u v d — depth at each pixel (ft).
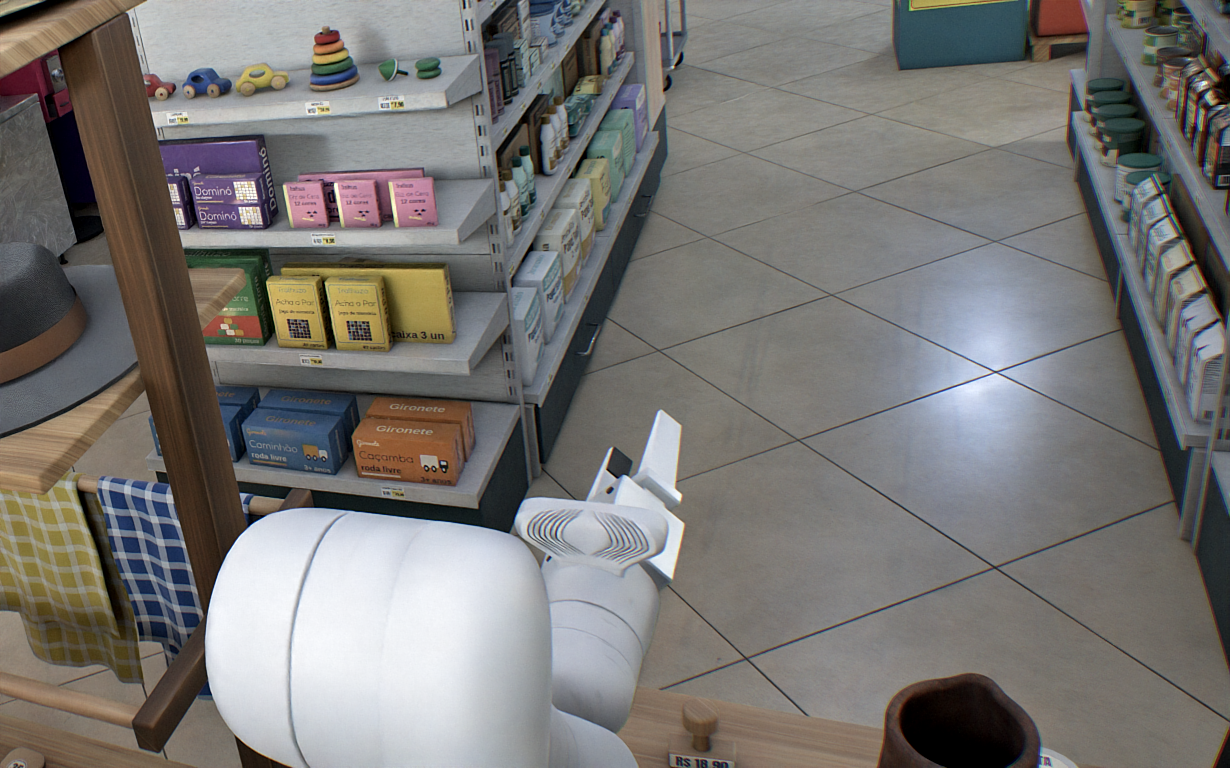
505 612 1.179
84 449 3.331
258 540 1.335
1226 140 8.006
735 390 10.686
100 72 3.136
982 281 11.325
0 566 5.425
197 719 8.569
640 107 14.035
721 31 20.682
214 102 9.111
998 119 14.619
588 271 11.660
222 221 9.324
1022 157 13.512
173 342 3.472
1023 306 10.768
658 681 7.849
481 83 8.710
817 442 9.720
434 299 8.720
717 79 18.441
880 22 19.116
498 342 9.631
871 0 20.307
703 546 8.930
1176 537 7.822
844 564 8.393
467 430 9.186
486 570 1.199
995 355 10.195
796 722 3.877
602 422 10.739
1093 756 6.537
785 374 10.722
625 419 10.694
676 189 15.014
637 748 3.944
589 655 2.238
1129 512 8.139
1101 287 10.731
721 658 7.892
